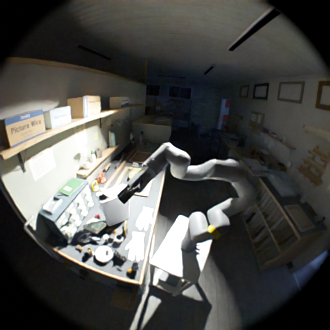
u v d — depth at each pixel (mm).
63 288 739
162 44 1644
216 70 2798
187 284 591
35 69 396
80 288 822
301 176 1285
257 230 1506
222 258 1376
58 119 552
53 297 588
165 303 855
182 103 6258
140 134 2317
